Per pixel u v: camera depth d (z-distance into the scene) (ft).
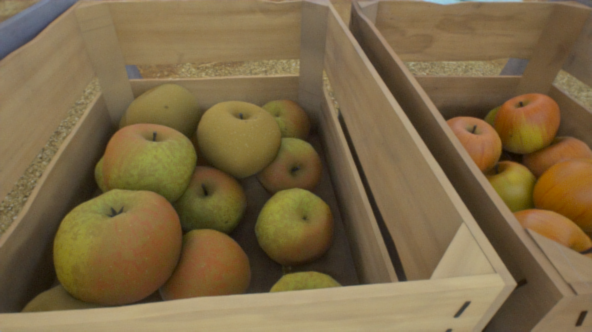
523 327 0.506
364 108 0.986
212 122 1.142
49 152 1.623
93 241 0.742
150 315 0.410
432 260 0.630
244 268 0.960
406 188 0.729
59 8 1.294
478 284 0.442
